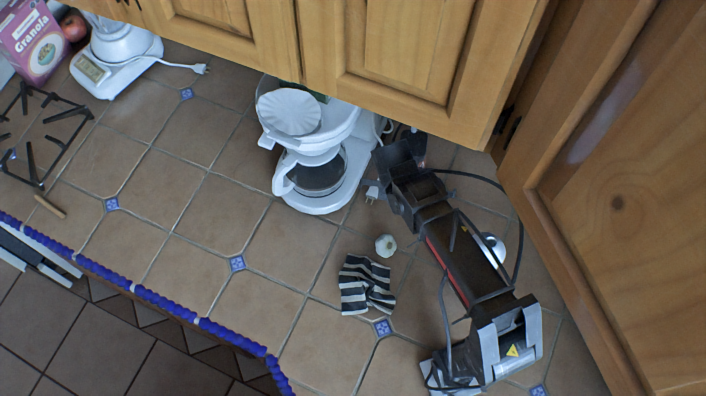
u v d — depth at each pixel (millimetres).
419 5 527
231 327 1071
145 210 1183
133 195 1199
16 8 1177
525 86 584
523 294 1098
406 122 716
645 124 393
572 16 463
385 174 836
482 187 1206
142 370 1906
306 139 884
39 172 1226
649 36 369
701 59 320
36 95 1326
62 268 1955
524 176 613
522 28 494
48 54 1314
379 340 1060
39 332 1961
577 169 506
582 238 535
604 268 512
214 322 1073
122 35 1242
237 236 1156
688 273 395
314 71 704
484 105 616
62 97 1322
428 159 1237
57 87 1336
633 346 501
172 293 1101
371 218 1174
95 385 1879
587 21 416
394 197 783
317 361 1041
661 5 348
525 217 644
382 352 1049
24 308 2002
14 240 1620
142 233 1159
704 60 318
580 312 584
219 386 1885
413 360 1042
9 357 1915
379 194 967
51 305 2009
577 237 544
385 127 1275
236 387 1884
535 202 615
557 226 597
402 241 1150
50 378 1888
